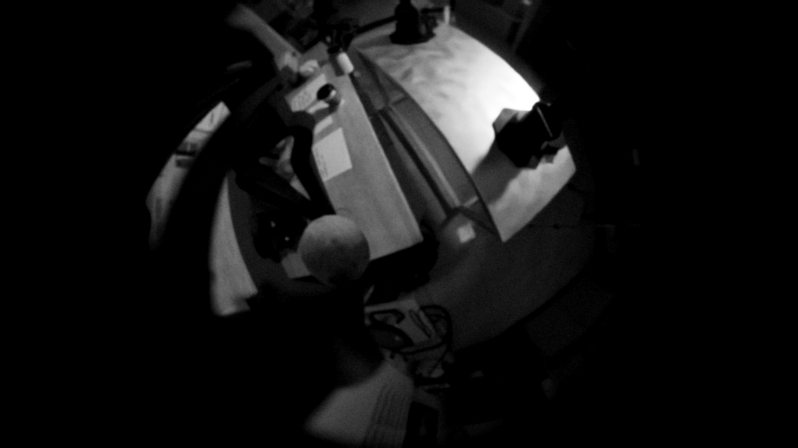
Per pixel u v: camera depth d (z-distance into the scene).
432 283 1.319
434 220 1.300
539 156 0.335
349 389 0.252
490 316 1.212
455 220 1.270
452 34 0.356
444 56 0.376
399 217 0.427
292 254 0.513
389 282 1.200
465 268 1.264
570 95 0.094
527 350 0.693
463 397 0.537
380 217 0.435
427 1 1.084
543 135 0.233
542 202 0.347
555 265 1.045
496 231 0.399
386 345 0.563
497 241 1.206
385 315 0.763
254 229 0.284
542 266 1.092
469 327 1.257
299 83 0.493
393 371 0.567
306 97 0.476
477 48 0.346
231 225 0.318
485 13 0.713
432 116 0.399
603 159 0.586
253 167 0.052
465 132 0.386
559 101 0.129
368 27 1.328
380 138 0.667
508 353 0.769
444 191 1.277
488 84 0.358
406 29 0.322
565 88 0.832
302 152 0.057
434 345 0.719
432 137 1.275
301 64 0.498
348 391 0.237
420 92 0.401
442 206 1.285
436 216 1.296
